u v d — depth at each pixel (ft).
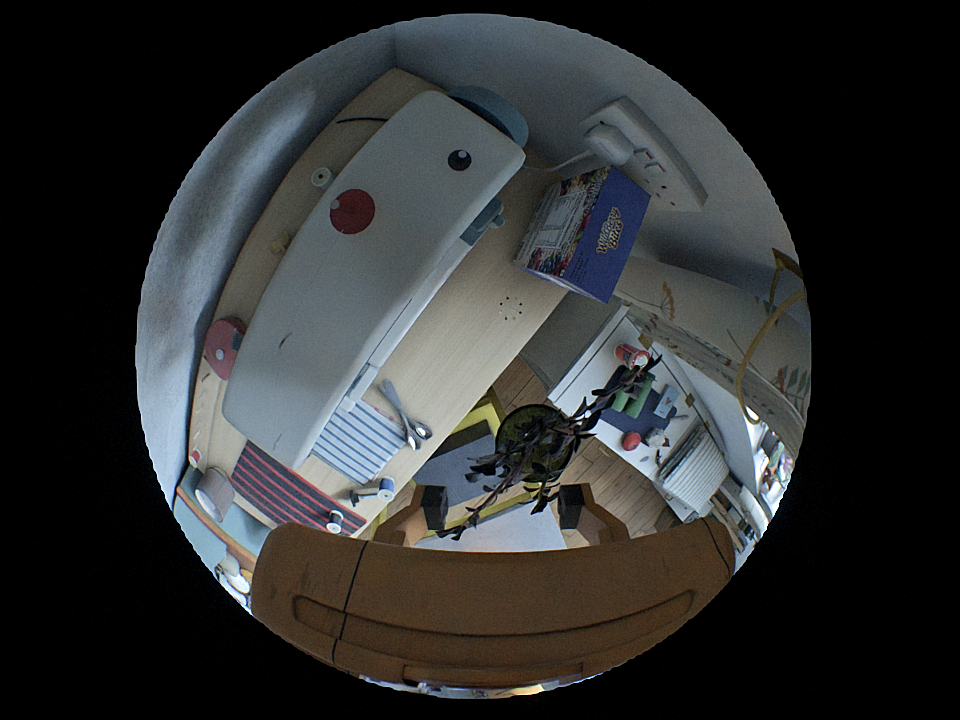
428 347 1.695
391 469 1.911
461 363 1.750
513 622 0.236
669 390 3.114
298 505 1.915
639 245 1.722
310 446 0.813
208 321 1.511
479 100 0.594
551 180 1.492
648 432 3.291
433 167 0.624
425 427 1.834
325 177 1.206
